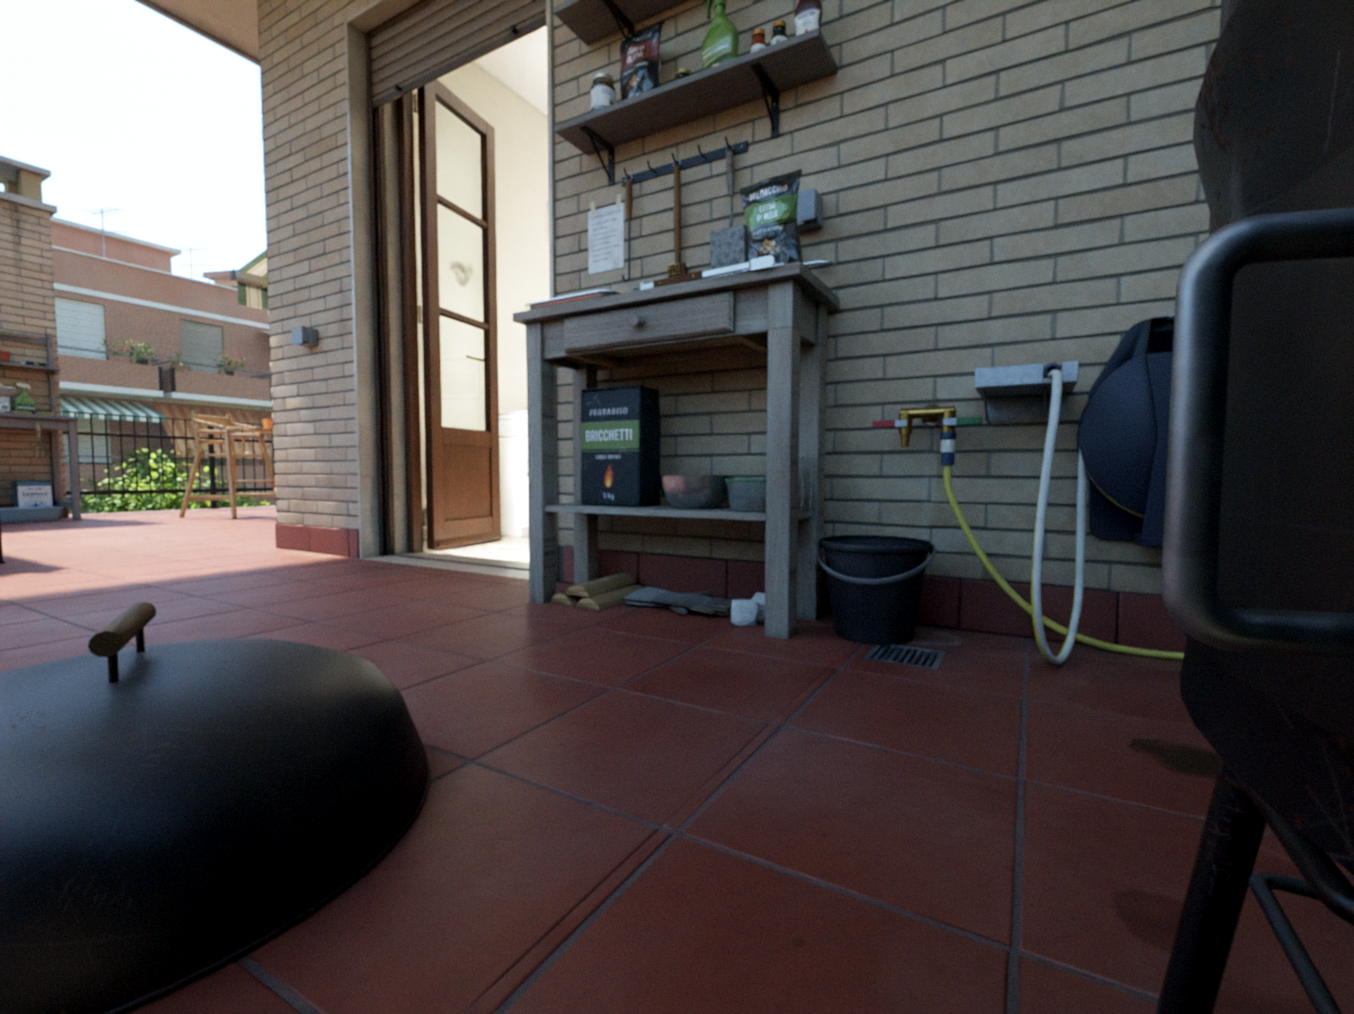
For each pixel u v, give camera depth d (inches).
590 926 21.04
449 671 48.02
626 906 22.01
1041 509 46.82
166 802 19.55
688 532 76.79
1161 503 48.77
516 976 18.94
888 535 64.54
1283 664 5.36
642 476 69.66
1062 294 55.71
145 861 18.59
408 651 53.35
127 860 18.36
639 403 68.88
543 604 72.59
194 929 18.91
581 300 67.89
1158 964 19.47
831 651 53.70
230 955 19.44
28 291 199.18
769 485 57.72
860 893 22.75
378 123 110.54
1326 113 5.24
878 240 63.54
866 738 36.05
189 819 19.66
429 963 19.43
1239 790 13.78
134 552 118.63
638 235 78.31
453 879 23.45
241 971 19.10
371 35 107.87
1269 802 5.68
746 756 33.72
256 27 139.82
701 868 24.13
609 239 80.49
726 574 74.15
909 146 61.57
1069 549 56.41
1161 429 48.53
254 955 19.74
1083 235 54.70
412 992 18.35
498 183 159.47
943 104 59.87
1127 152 52.82
